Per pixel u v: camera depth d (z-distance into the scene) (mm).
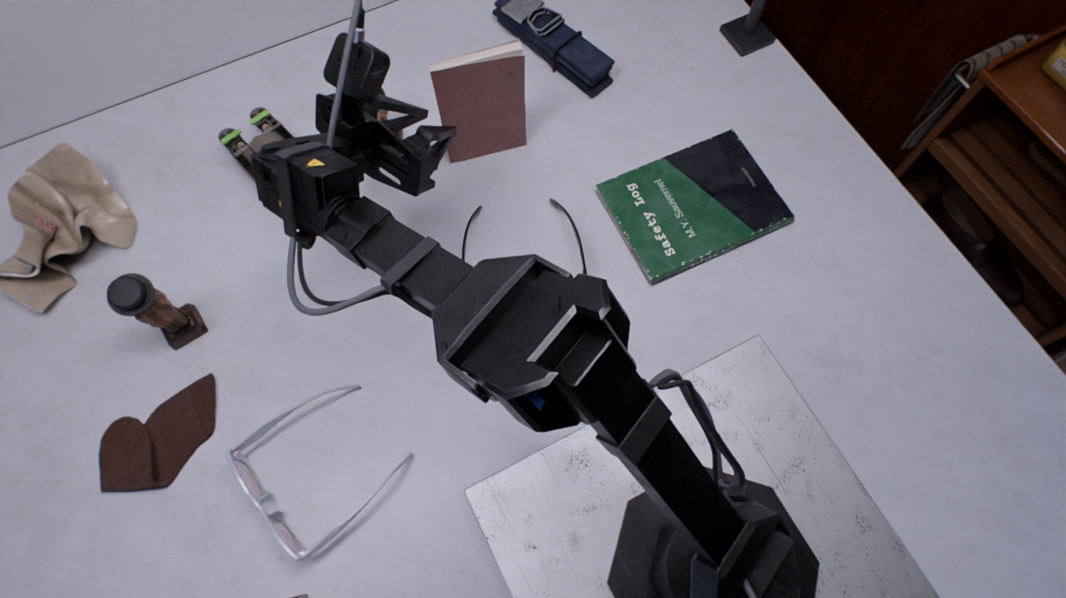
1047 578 683
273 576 684
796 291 810
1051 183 1293
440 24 978
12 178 873
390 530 701
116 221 823
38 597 676
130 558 690
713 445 535
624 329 420
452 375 430
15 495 715
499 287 443
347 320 794
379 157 651
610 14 986
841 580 669
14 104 850
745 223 828
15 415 749
